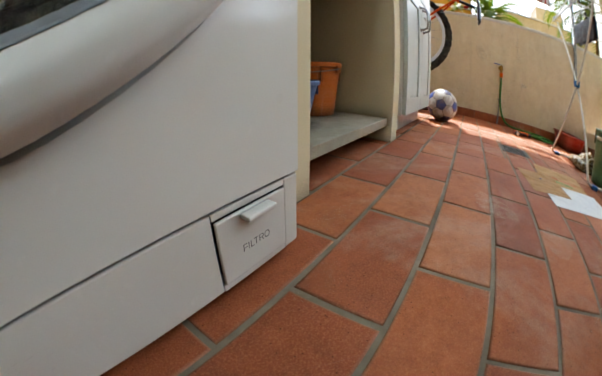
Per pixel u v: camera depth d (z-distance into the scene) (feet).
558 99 4.547
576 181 2.144
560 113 4.641
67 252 0.423
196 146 0.700
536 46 4.437
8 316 0.248
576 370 0.346
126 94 0.487
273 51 0.841
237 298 0.979
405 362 0.684
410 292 0.985
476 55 5.874
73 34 0.243
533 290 0.832
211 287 0.874
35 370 0.283
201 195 0.755
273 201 0.992
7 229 0.275
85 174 0.446
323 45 3.207
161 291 0.693
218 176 0.794
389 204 1.700
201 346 0.750
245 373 0.671
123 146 0.517
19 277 0.298
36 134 0.271
